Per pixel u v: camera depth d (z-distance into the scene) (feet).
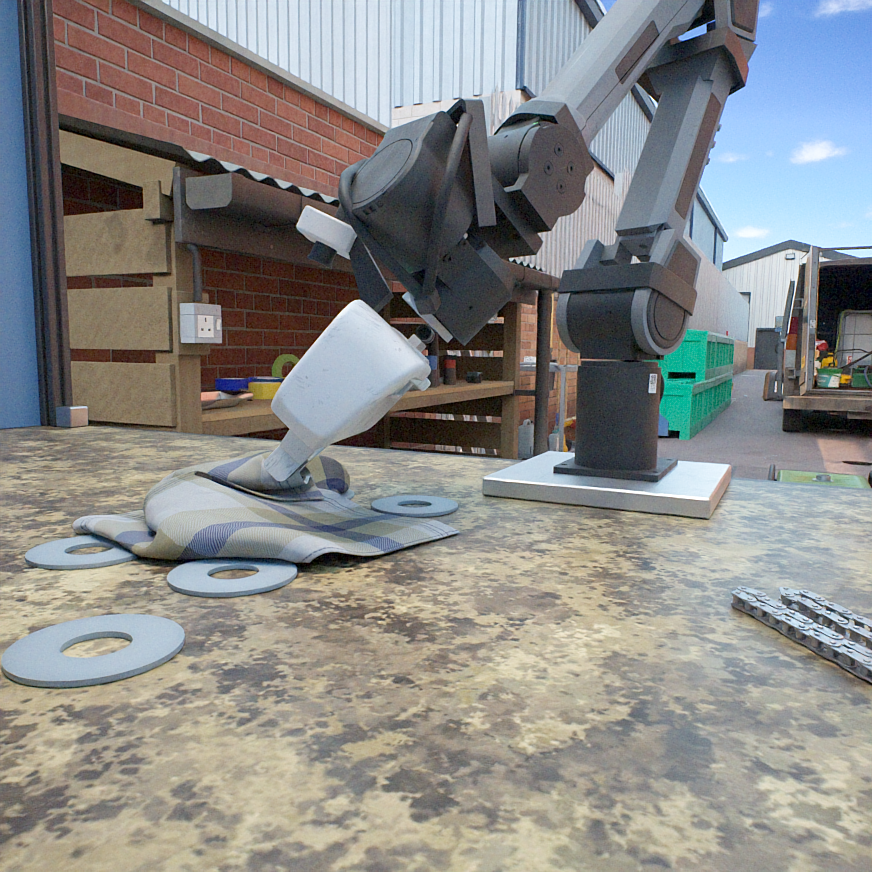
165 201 5.194
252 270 10.007
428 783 0.618
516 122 1.594
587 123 1.605
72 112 7.355
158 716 0.724
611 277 1.802
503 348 12.095
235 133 9.533
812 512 1.680
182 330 5.316
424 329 1.723
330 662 0.852
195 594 1.068
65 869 0.512
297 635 0.931
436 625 0.970
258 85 9.870
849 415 26.576
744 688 0.799
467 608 1.034
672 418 26.876
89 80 7.567
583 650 0.895
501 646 0.904
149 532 1.375
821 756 0.667
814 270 24.492
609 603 1.062
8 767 0.634
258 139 9.936
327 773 0.631
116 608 1.018
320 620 0.983
